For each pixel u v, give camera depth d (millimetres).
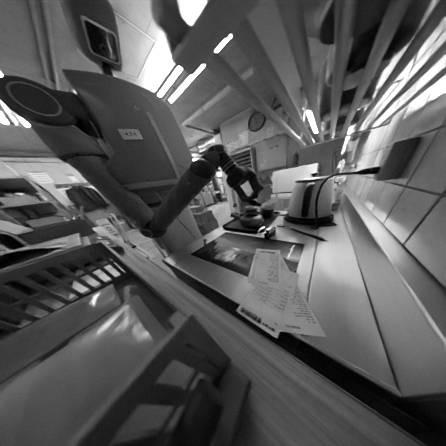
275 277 250
